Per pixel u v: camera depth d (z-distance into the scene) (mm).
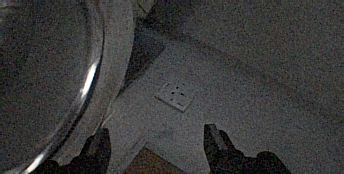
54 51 200
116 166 491
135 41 710
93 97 198
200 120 582
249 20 608
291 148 548
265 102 634
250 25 618
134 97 608
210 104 614
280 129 582
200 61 708
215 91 642
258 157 118
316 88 614
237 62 721
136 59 663
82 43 181
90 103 199
